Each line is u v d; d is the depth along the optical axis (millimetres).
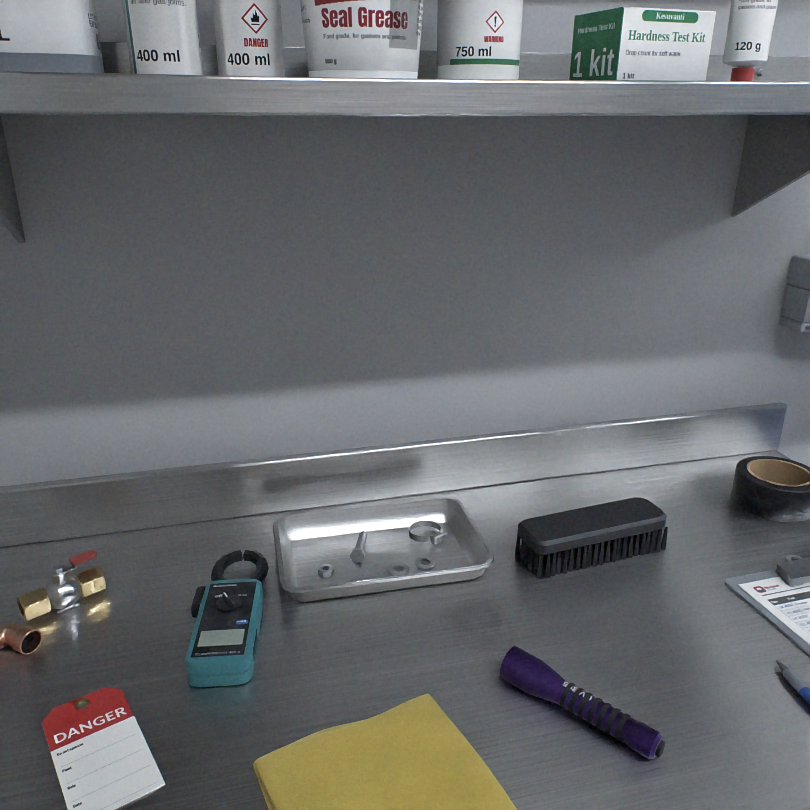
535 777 618
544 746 648
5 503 916
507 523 994
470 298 1023
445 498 995
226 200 896
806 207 1107
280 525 941
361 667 738
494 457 1074
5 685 716
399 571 887
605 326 1094
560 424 1138
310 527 960
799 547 943
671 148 1018
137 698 699
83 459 967
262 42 710
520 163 971
